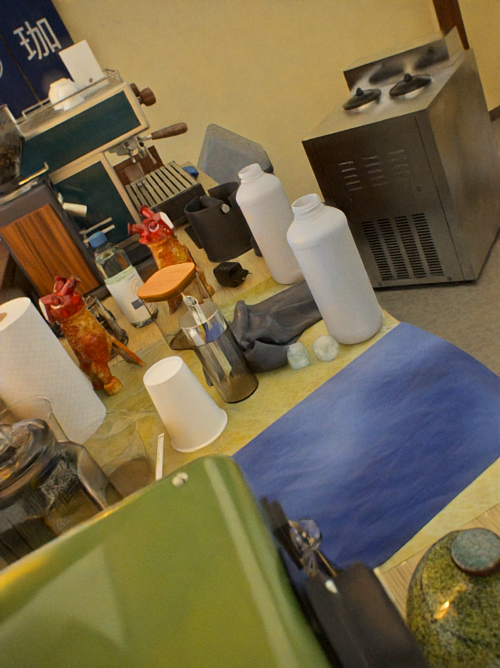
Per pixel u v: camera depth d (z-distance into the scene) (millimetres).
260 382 949
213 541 232
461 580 415
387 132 2279
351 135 2357
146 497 269
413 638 210
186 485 265
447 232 2416
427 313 2492
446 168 2282
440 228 2420
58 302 1042
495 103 3839
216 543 231
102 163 1608
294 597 209
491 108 3843
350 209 2567
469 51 2526
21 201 1407
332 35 3410
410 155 2292
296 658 184
